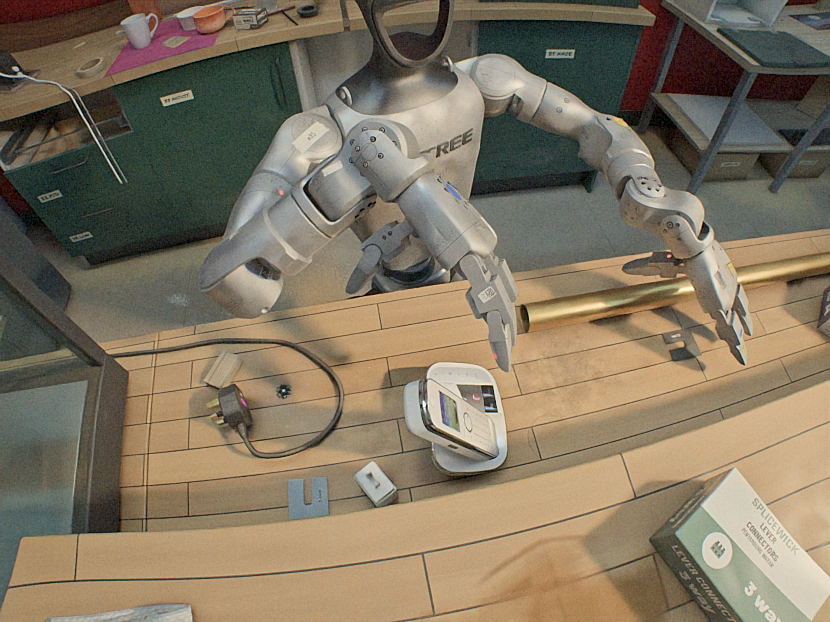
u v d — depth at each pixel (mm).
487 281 344
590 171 1941
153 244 1859
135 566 265
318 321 608
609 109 1613
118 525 457
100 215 1571
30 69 1227
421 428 369
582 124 575
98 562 264
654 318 598
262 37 1153
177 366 575
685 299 588
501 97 558
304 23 1165
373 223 609
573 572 263
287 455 493
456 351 579
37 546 267
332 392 553
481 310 351
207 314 1698
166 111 1295
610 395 539
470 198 1999
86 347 465
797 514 267
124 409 528
